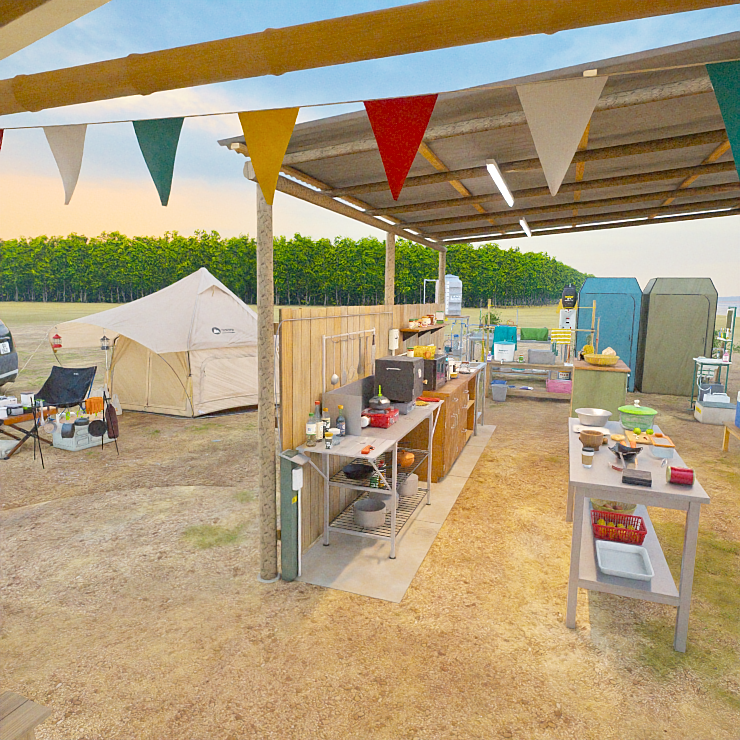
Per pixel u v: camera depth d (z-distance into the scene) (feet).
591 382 17.006
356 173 11.824
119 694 7.635
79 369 23.396
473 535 12.914
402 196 14.617
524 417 25.819
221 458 18.665
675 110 9.087
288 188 10.432
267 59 3.254
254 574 10.963
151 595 10.146
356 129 9.008
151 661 8.328
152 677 7.982
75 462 17.988
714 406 24.944
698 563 11.591
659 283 32.245
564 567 11.439
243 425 23.412
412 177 11.858
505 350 30.411
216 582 10.637
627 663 8.446
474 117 8.796
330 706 7.470
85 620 9.343
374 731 7.053
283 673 8.108
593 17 2.662
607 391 16.871
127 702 7.488
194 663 8.298
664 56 7.057
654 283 32.311
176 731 7.005
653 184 15.145
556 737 7.000
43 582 10.542
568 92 3.042
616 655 8.633
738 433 18.630
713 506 14.968
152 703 7.476
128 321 22.657
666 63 7.275
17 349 52.486
